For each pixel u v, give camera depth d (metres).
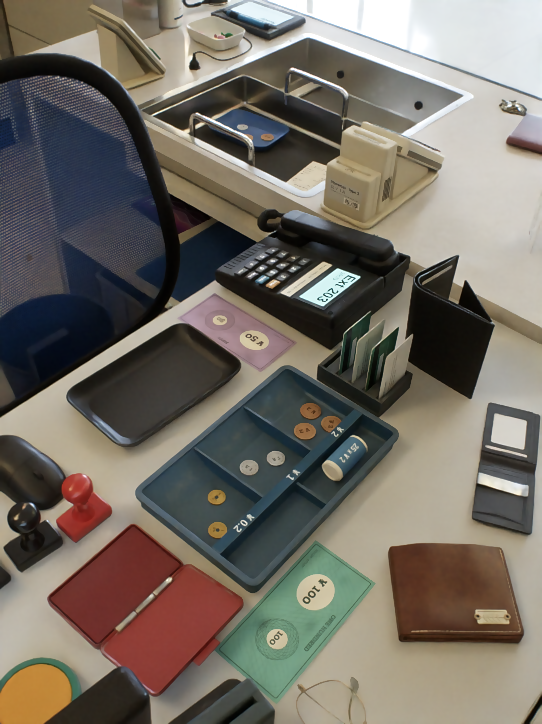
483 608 0.714
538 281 1.060
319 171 1.394
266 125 1.494
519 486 0.827
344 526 0.792
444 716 0.658
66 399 0.908
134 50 1.427
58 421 0.883
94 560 0.746
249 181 1.235
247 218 1.326
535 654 0.700
